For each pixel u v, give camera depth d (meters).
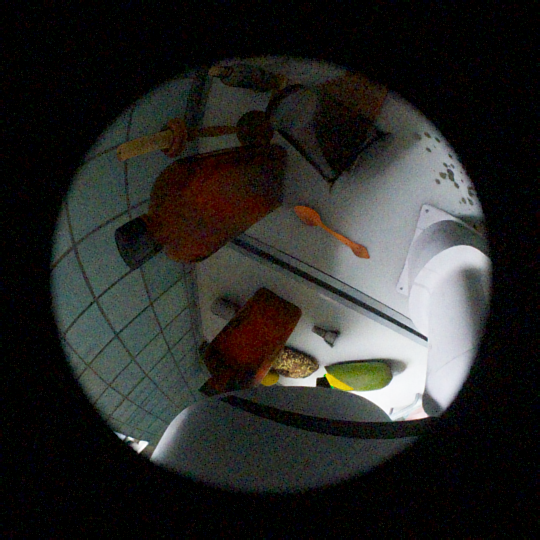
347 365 0.378
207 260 0.434
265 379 0.515
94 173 0.165
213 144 0.279
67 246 0.169
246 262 0.382
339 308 0.337
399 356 0.325
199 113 0.251
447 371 0.083
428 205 0.183
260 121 0.220
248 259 0.376
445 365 0.089
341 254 0.285
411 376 0.334
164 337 0.503
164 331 0.487
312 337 0.408
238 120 0.238
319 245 0.295
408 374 0.336
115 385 0.346
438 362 0.099
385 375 0.312
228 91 0.213
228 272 0.422
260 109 0.218
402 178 0.190
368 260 0.269
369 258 0.267
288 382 0.568
